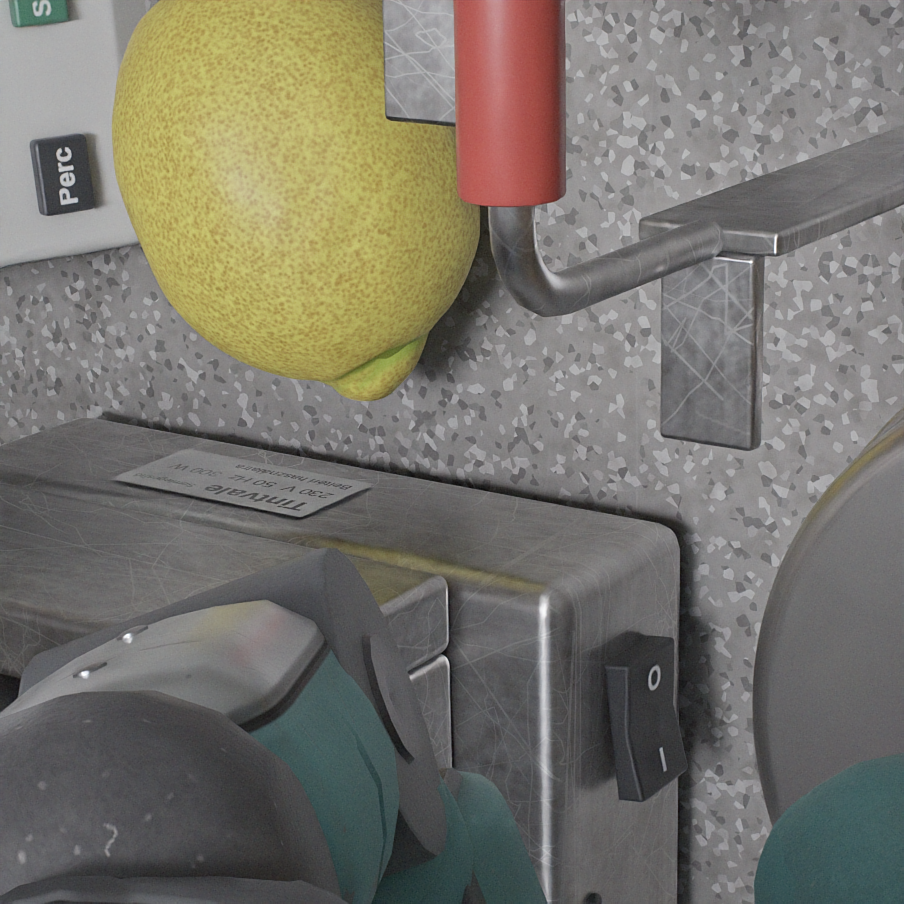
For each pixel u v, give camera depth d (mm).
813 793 217
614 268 329
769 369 505
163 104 491
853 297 490
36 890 118
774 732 442
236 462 564
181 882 119
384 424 567
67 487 552
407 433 564
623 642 501
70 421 604
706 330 359
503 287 539
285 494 540
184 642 145
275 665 143
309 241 485
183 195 491
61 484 554
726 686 531
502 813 186
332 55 486
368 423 570
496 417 548
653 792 501
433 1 372
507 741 492
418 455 564
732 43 492
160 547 508
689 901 551
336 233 485
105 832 121
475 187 304
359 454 574
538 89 299
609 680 495
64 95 566
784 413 506
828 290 493
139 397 610
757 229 351
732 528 520
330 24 489
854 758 433
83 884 118
